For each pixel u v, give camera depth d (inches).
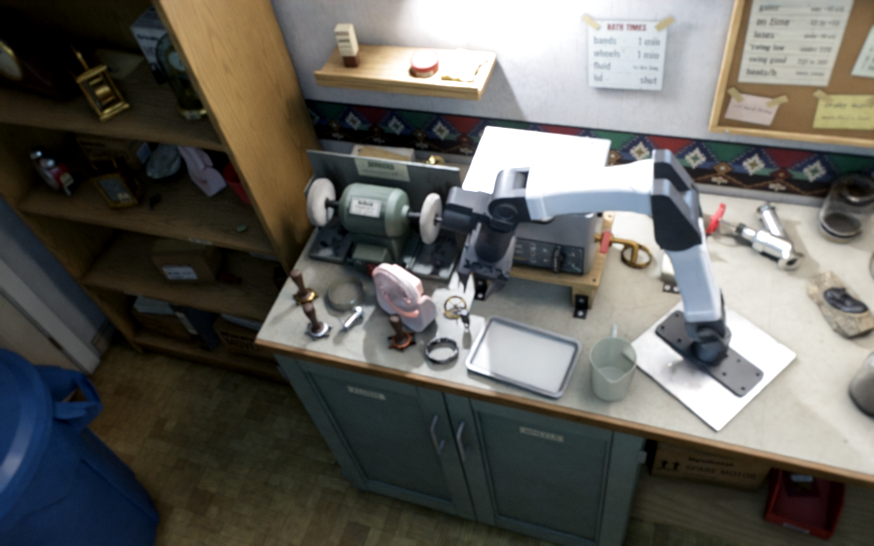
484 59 56.27
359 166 59.75
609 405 51.00
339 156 59.58
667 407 50.25
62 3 67.86
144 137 61.22
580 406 51.29
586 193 40.46
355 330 58.33
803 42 48.02
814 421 48.08
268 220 65.51
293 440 92.21
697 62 52.19
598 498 63.57
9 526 63.15
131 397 100.11
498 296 58.25
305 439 92.04
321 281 62.05
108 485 77.17
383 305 58.82
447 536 81.80
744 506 73.20
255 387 98.01
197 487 90.23
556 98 58.85
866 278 54.12
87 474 73.25
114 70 67.43
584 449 56.54
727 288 55.43
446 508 78.66
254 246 70.22
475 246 48.01
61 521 69.44
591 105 58.27
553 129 61.56
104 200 77.83
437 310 58.31
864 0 44.72
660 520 73.62
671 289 56.01
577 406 51.33
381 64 58.54
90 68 59.94
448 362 55.05
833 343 51.31
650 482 76.12
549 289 57.91
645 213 40.18
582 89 57.32
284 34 62.84
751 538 71.25
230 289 85.76
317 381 63.04
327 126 70.51
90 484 73.53
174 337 100.38
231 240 71.20
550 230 50.64
